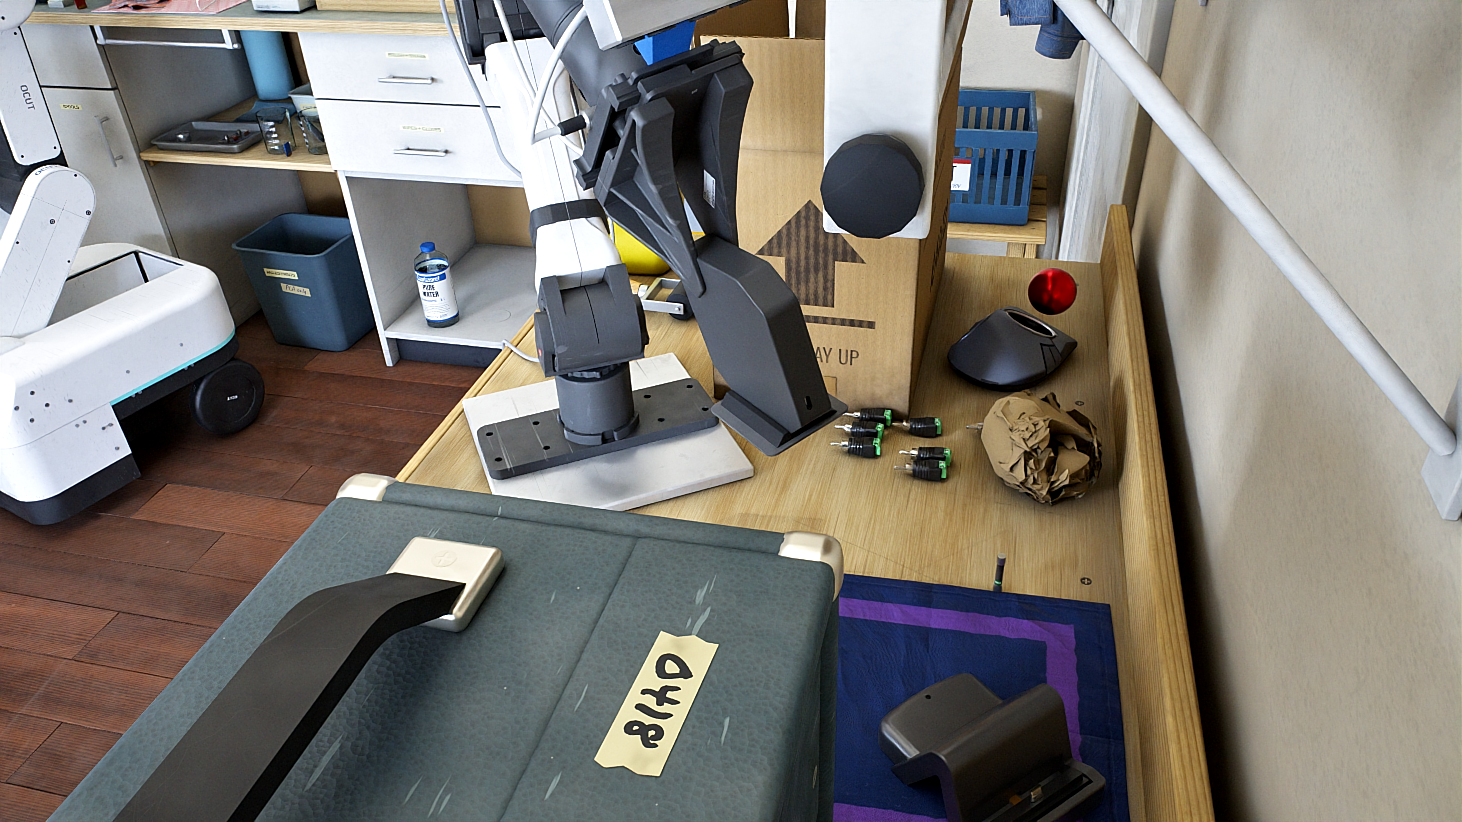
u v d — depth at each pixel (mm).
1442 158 384
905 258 841
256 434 2568
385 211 2703
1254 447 595
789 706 286
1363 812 390
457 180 2452
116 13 2385
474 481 876
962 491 842
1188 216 877
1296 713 476
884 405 922
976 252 2857
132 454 2515
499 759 274
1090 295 1109
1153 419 794
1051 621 719
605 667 300
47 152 2208
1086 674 679
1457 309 358
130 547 2228
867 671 687
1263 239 314
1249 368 625
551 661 302
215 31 2825
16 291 2189
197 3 2342
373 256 2673
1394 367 327
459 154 2391
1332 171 510
